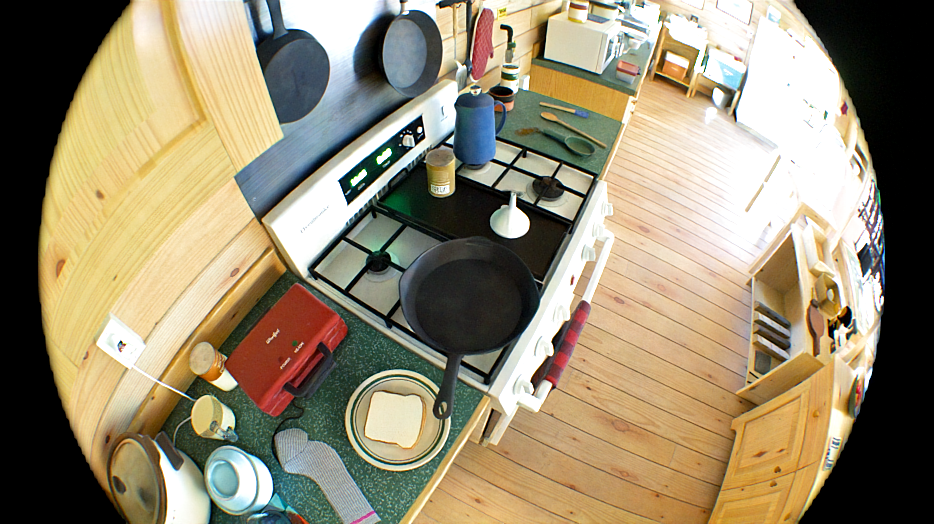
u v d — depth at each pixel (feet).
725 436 4.252
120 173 0.604
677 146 9.145
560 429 4.660
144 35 0.447
